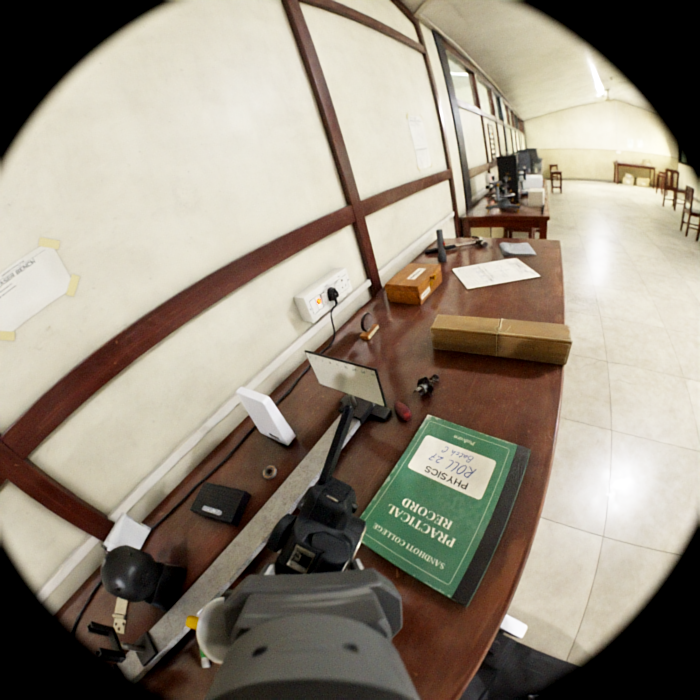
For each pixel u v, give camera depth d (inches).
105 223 14.90
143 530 17.24
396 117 39.89
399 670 2.51
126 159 14.55
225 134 20.04
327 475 9.69
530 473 14.60
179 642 10.43
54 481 13.58
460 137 63.94
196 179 19.45
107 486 17.53
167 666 8.92
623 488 31.77
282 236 27.13
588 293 77.00
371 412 22.51
